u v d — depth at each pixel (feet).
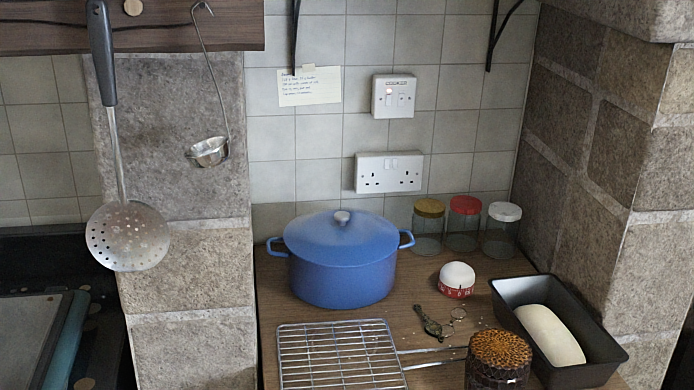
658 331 3.715
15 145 3.854
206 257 2.983
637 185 3.192
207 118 2.688
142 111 2.621
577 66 3.668
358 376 3.271
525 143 4.397
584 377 3.164
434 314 3.794
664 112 3.011
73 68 3.706
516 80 4.257
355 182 4.326
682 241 3.407
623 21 2.871
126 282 2.974
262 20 2.402
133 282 2.981
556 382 3.136
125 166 2.716
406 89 4.027
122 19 2.312
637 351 3.755
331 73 4.001
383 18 3.900
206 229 2.938
